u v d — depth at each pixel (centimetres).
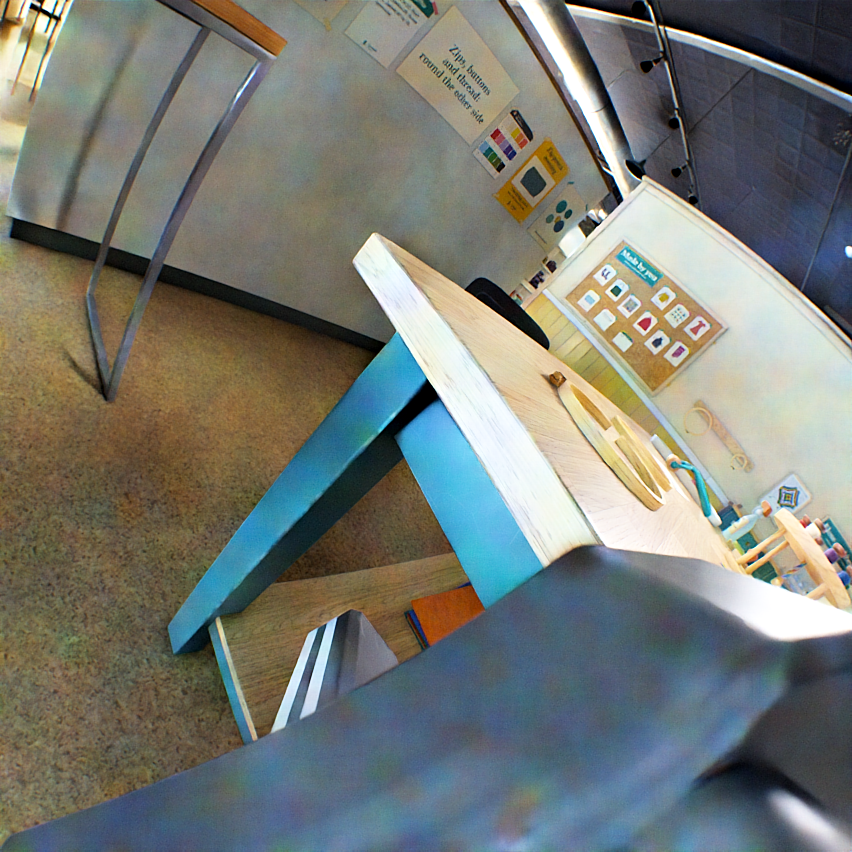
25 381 78.8
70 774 41.0
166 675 64.4
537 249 225.7
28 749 39.1
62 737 44.1
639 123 486.4
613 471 31.5
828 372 197.0
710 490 246.8
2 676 43.1
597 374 315.7
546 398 31.1
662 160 527.7
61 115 79.8
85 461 80.5
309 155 131.9
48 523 65.7
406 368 34.0
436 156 153.3
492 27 112.5
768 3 160.3
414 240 186.1
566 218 213.2
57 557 63.3
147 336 121.0
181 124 102.2
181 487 96.5
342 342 220.1
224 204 132.3
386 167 149.0
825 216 293.2
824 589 49.6
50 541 64.0
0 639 46.4
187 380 122.3
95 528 73.2
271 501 45.9
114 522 77.4
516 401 23.4
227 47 89.3
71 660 53.6
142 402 103.8
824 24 138.9
